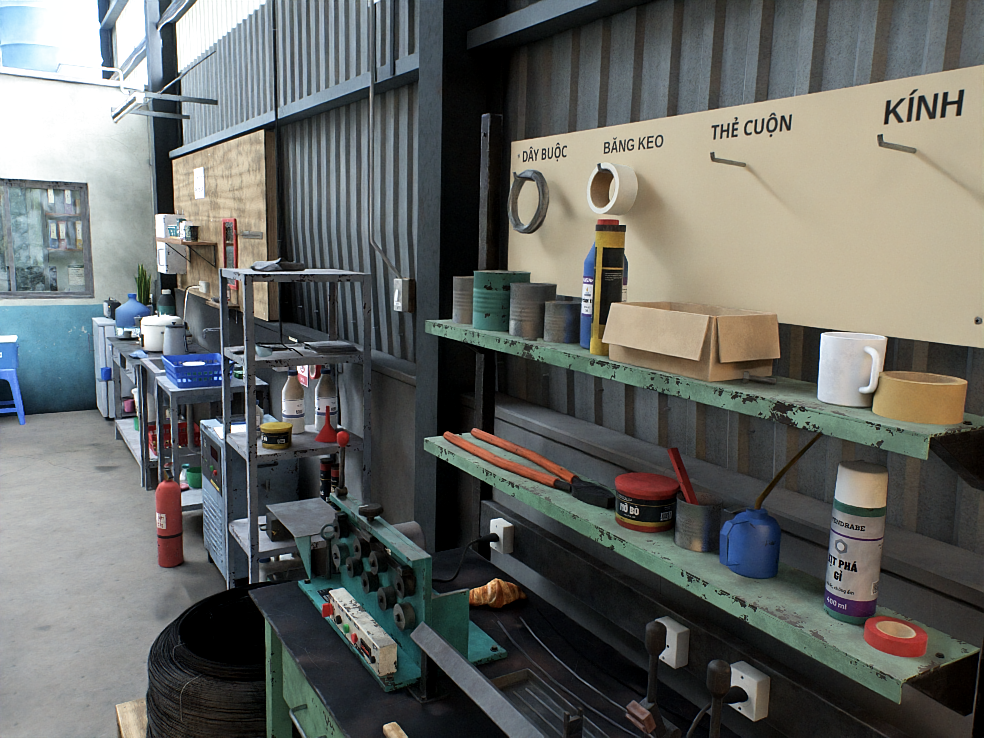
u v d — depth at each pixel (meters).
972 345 1.080
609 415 2.143
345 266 3.657
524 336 1.711
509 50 2.382
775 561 1.249
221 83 5.297
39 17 7.002
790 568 1.290
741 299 1.408
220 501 3.677
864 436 0.988
